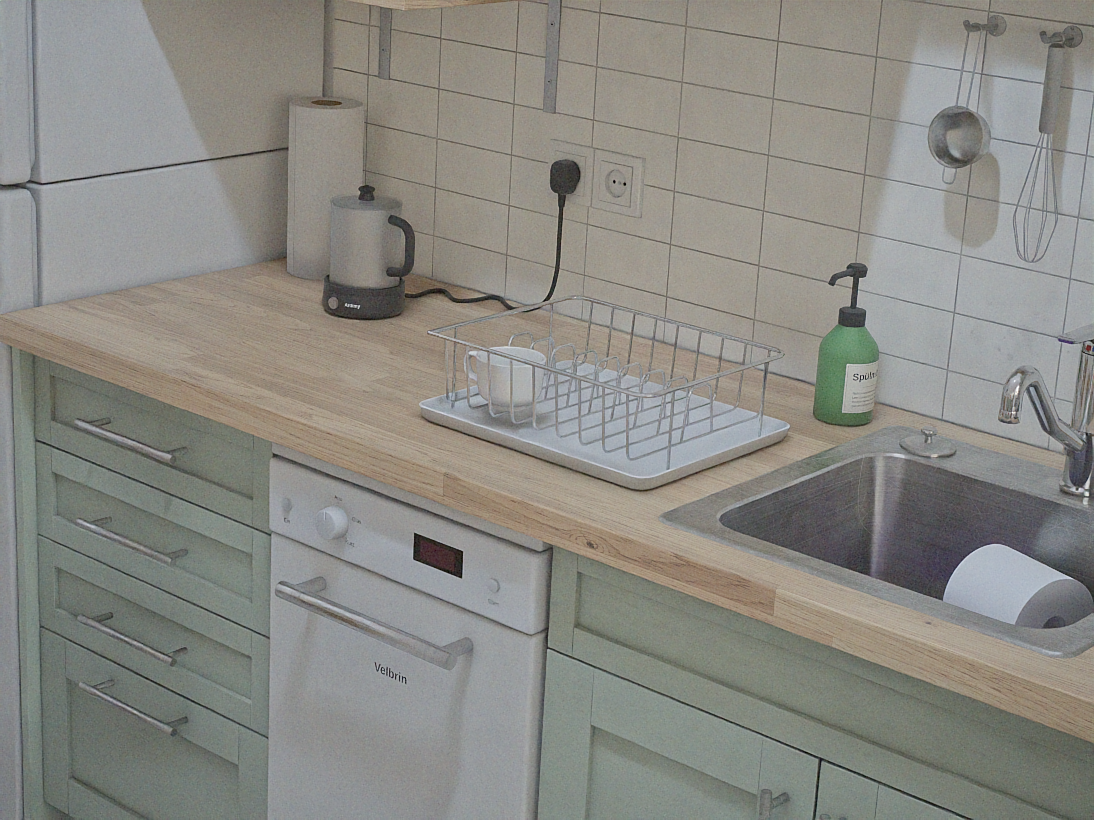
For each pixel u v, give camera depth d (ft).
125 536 9.564
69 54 9.588
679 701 7.545
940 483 8.258
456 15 10.182
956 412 8.794
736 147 9.257
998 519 8.113
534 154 10.034
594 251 9.910
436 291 10.353
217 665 9.308
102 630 9.534
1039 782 6.644
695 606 7.395
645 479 7.771
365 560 8.396
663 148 9.522
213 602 9.194
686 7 9.282
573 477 7.915
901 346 8.906
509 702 8.038
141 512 9.449
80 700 10.067
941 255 8.691
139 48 9.881
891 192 8.787
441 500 7.936
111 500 9.579
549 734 7.997
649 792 7.753
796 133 9.037
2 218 9.547
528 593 7.836
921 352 8.847
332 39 10.805
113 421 9.449
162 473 9.248
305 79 10.726
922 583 8.372
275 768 9.066
